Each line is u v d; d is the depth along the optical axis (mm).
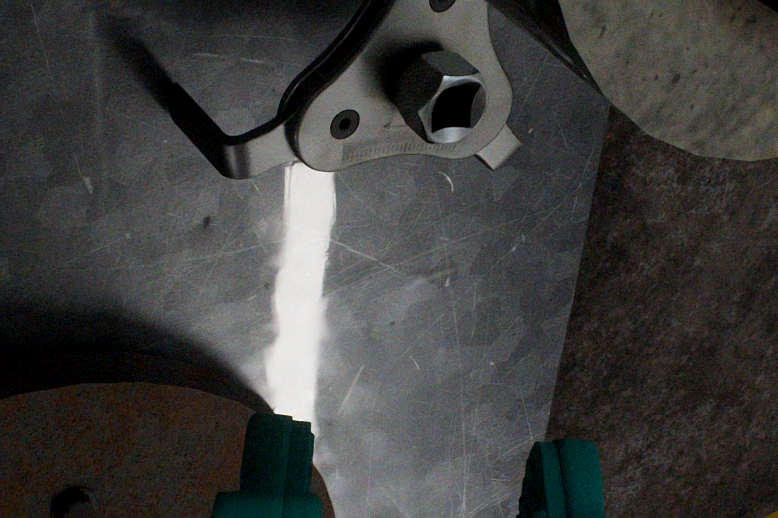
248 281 502
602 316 2155
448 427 604
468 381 595
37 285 456
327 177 496
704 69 157
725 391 2452
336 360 547
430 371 579
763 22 158
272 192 487
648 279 2166
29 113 422
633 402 2322
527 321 594
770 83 165
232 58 449
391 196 516
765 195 2210
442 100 439
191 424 492
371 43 417
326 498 553
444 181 526
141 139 448
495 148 472
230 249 490
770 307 2386
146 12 424
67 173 440
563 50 151
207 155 431
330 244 513
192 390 486
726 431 2526
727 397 2466
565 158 553
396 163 509
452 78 416
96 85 429
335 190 501
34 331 465
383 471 597
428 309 558
